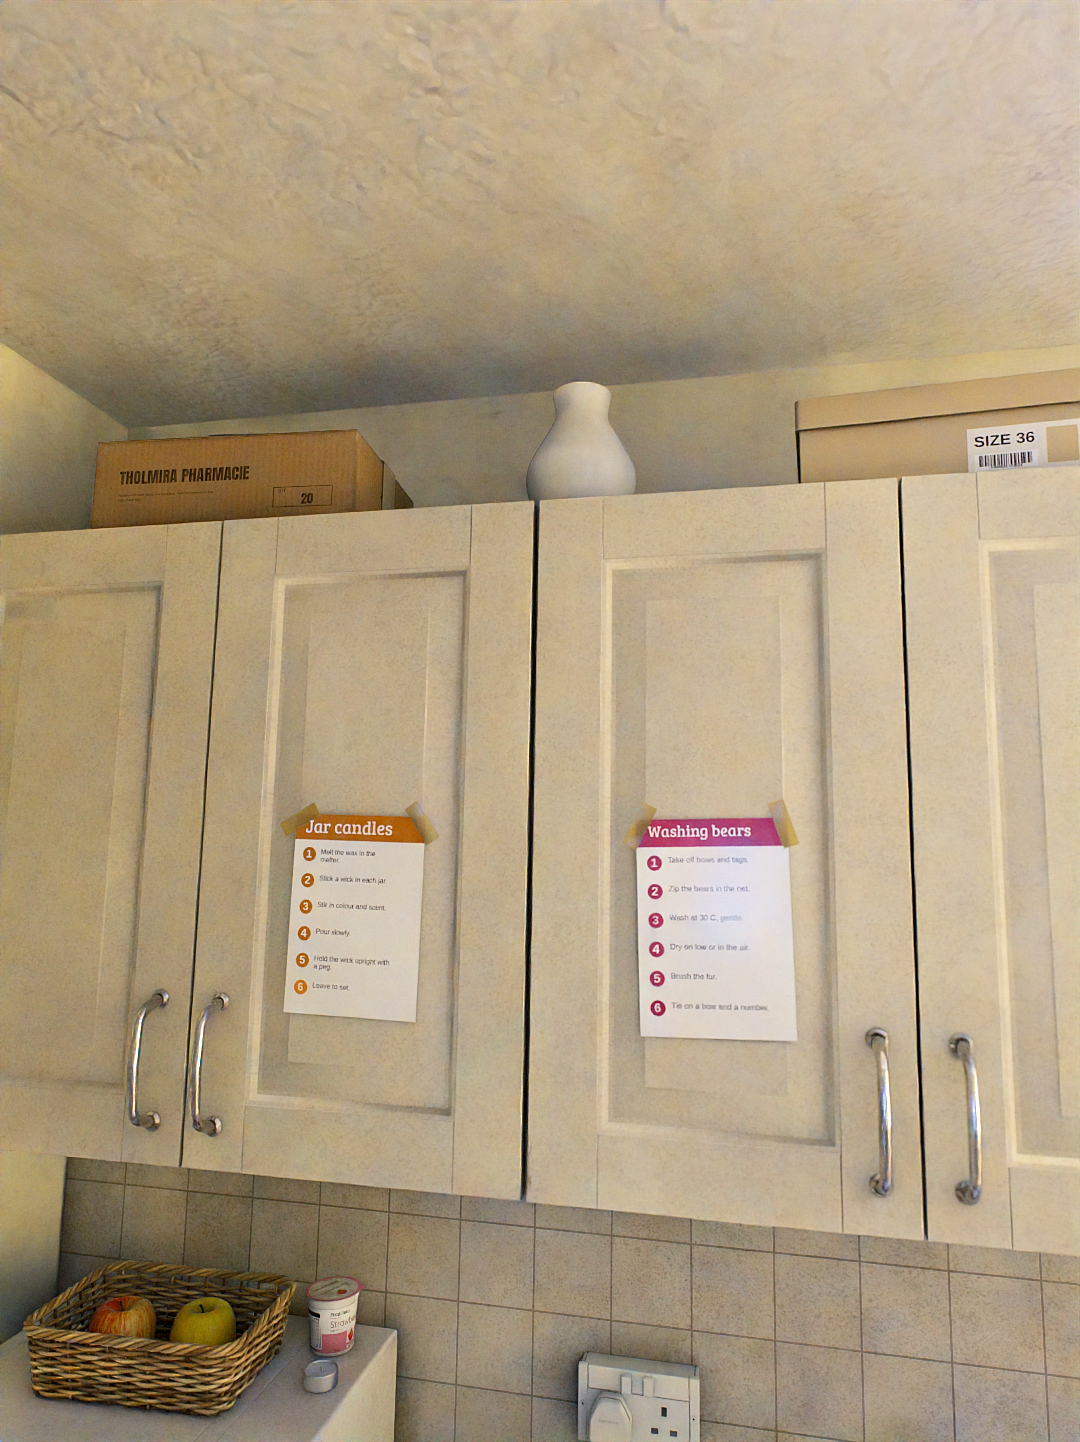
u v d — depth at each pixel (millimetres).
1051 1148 844
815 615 952
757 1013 904
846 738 922
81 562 1140
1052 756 881
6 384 1287
